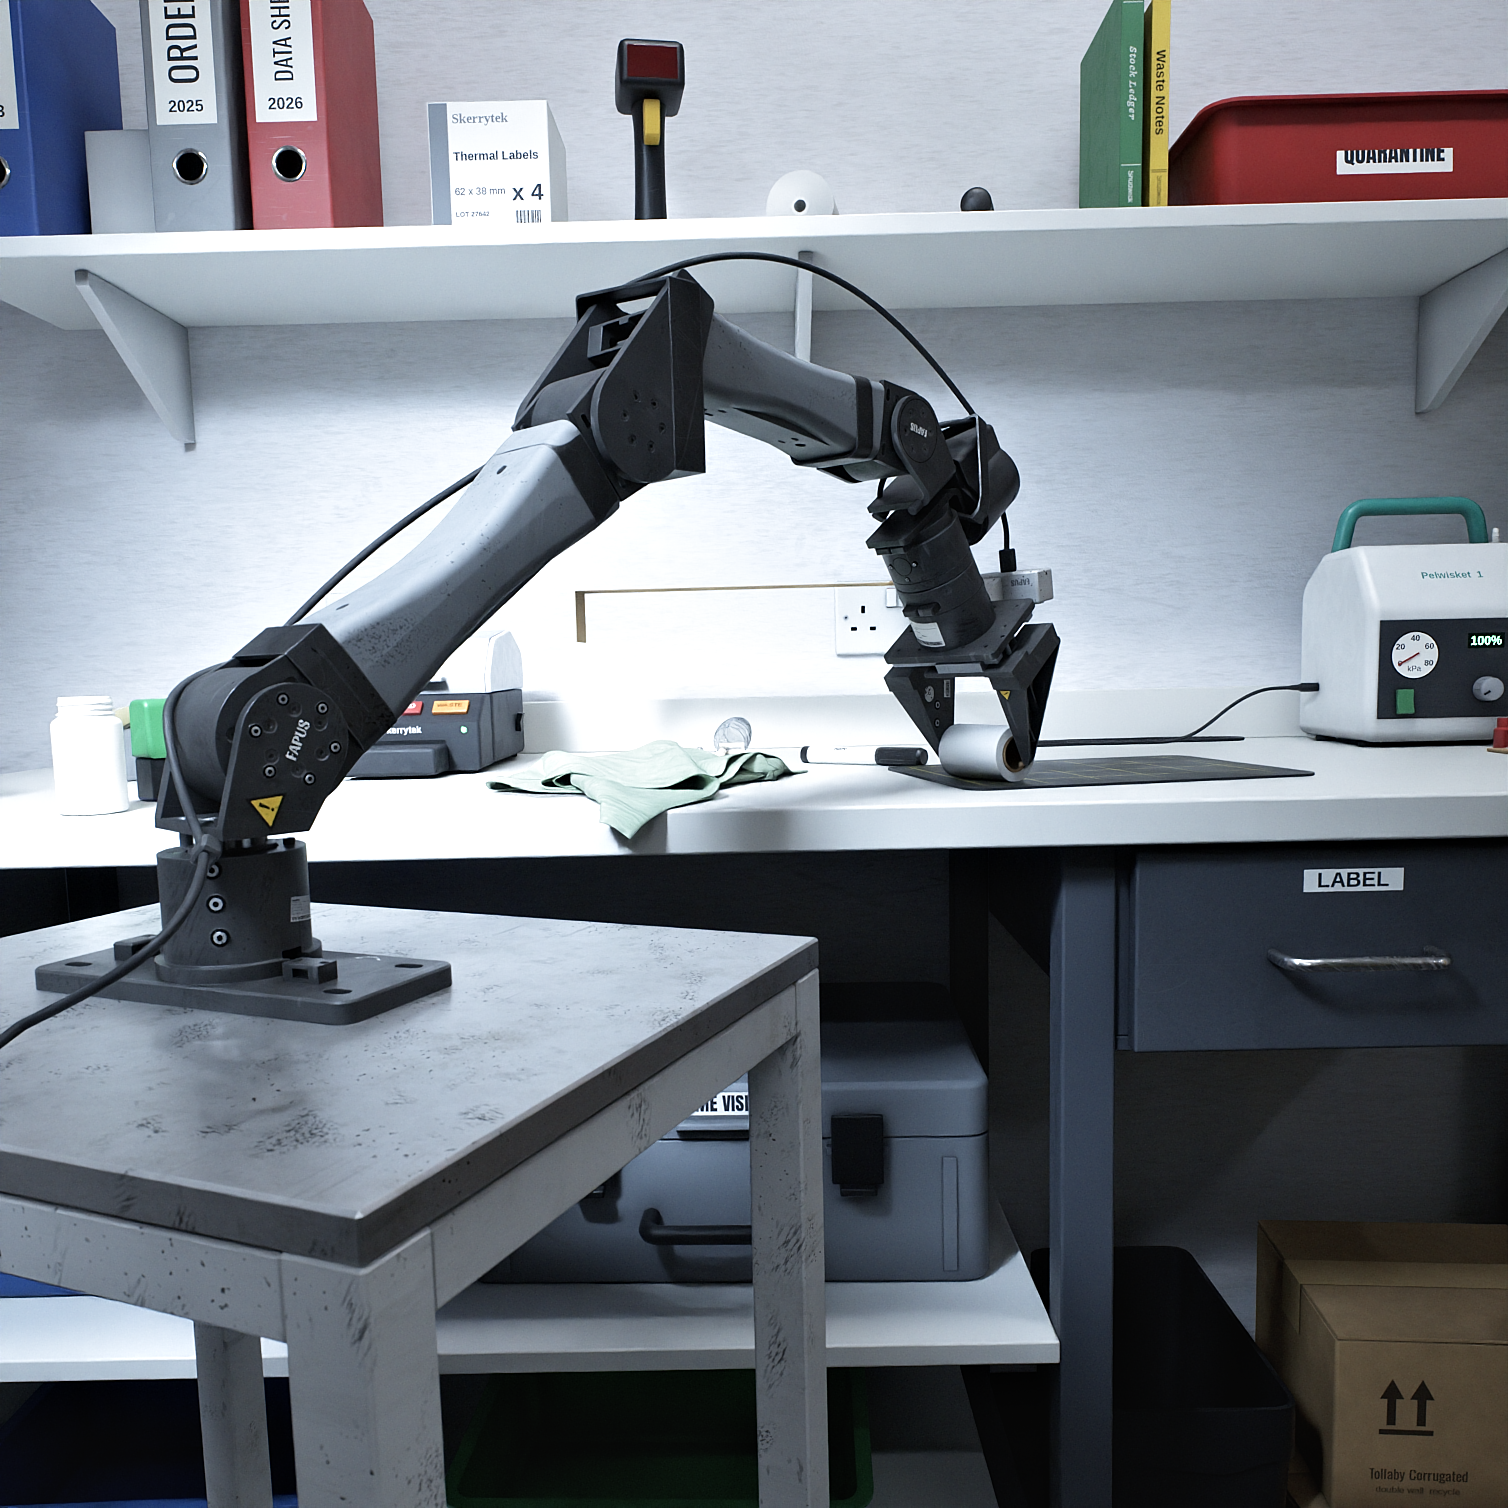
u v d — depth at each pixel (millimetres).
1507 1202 1563
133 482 1463
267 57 1178
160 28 1175
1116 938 913
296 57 1178
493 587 630
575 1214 1035
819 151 1421
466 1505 1085
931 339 1445
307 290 1314
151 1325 993
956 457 921
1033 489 1464
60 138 1244
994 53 1409
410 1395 356
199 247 1189
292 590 1477
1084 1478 956
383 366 1448
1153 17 1215
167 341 1392
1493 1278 1182
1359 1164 1557
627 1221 1034
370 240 1188
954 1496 1251
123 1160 375
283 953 603
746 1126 1010
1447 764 1079
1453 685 1255
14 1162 387
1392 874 888
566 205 1356
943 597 922
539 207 1251
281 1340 353
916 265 1282
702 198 1427
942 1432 1355
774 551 1472
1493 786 902
